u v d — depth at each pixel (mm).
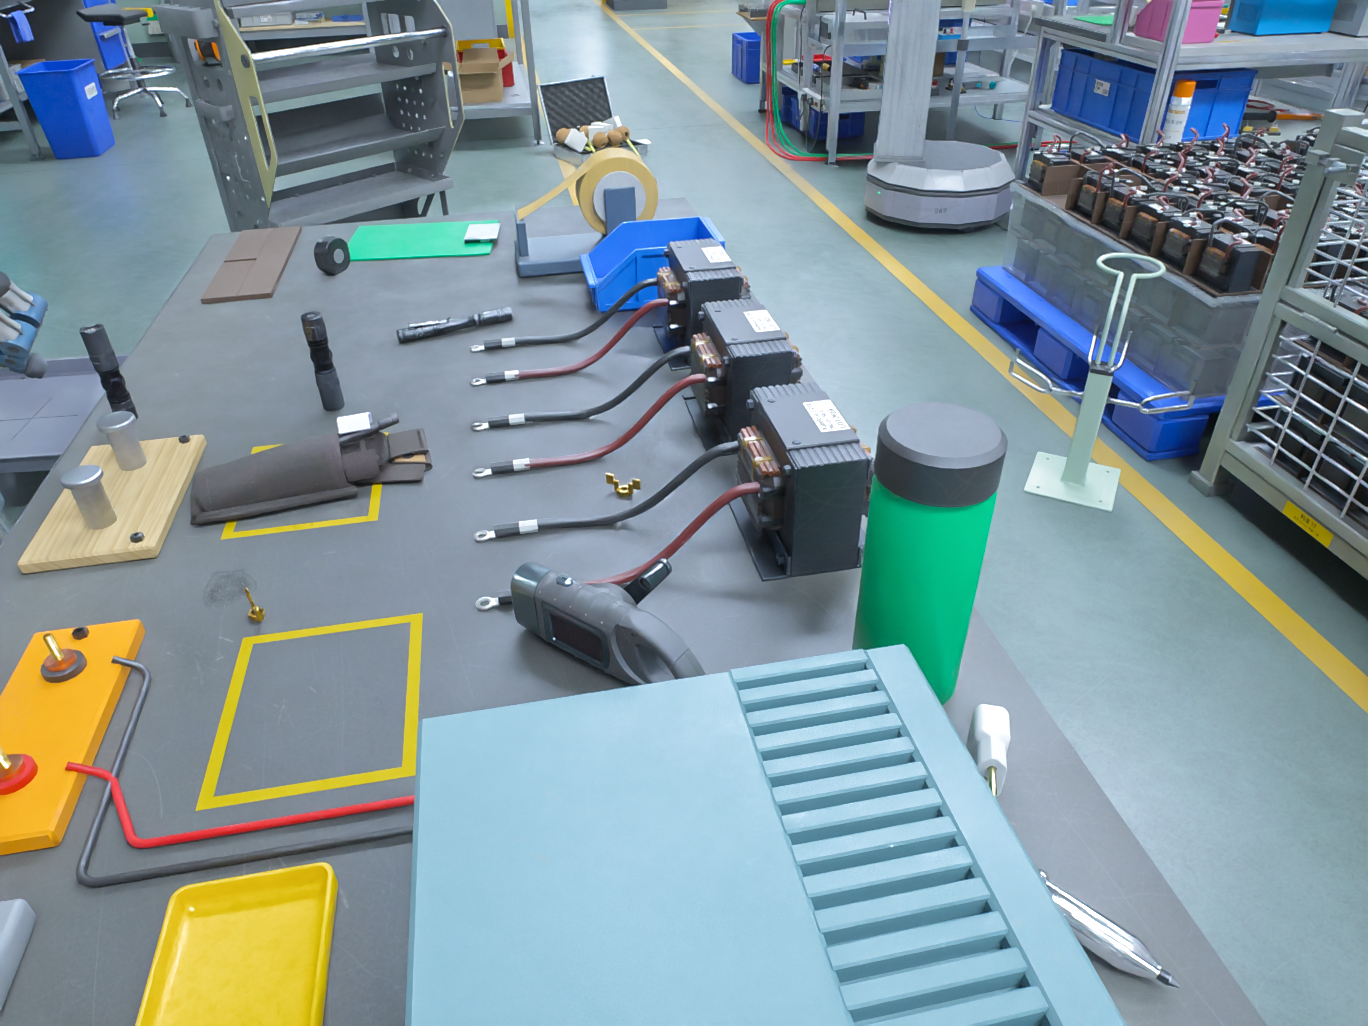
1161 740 1575
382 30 3052
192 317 1117
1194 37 3018
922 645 538
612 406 884
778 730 425
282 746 561
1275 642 1768
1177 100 3108
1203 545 2022
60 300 3332
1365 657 1730
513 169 4694
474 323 1067
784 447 651
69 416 2298
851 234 3772
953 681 570
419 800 388
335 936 460
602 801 386
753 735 417
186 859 497
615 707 429
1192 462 2304
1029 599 1885
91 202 4362
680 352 860
